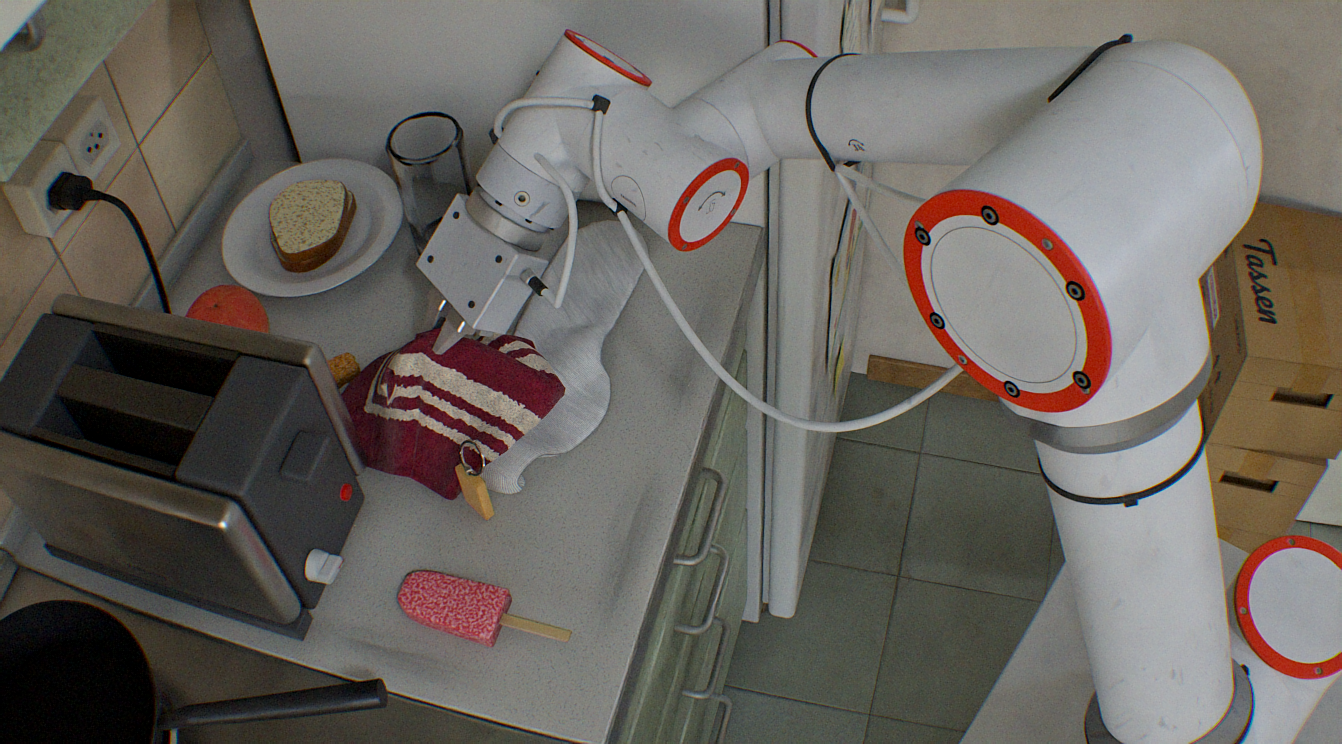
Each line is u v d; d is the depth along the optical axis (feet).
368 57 3.780
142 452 2.957
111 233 3.575
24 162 3.037
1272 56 4.733
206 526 2.613
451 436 3.335
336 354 3.685
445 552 3.228
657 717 3.917
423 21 3.603
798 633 6.214
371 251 3.878
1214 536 2.008
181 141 3.863
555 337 3.614
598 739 2.874
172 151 3.823
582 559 3.195
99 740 2.829
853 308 6.227
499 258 3.070
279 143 4.544
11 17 1.088
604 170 2.890
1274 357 4.690
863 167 5.222
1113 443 1.790
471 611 3.043
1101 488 1.894
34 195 2.992
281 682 2.998
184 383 3.053
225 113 4.094
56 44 1.740
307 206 3.945
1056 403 1.772
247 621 3.043
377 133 4.053
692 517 3.885
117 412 2.819
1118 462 1.852
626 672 2.990
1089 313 1.602
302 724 2.921
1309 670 2.371
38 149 3.067
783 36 3.326
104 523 2.827
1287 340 4.741
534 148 2.978
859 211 2.756
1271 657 2.405
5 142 1.671
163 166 3.789
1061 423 1.811
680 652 4.218
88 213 3.435
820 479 6.012
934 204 1.730
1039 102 2.176
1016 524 6.530
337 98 3.965
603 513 3.281
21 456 2.728
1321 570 2.525
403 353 3.247
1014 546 6.444
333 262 3.901
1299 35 4.595
